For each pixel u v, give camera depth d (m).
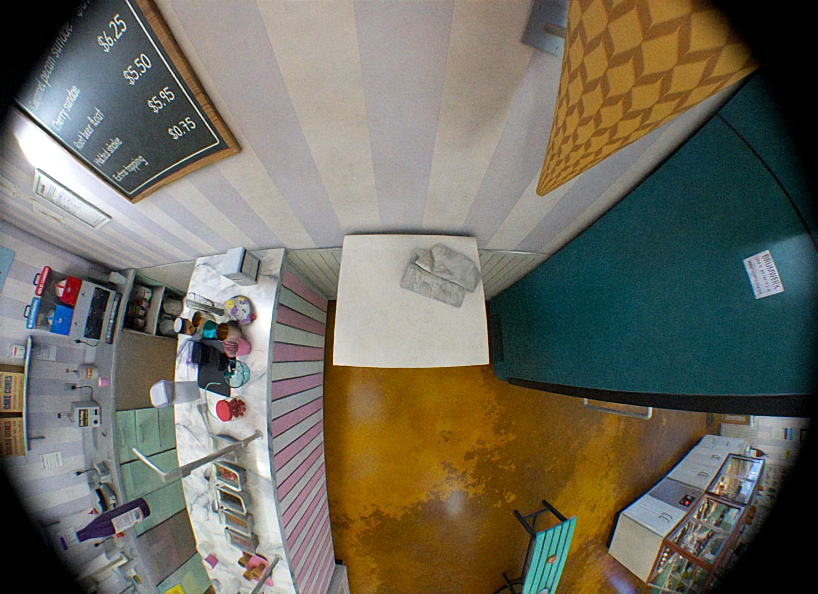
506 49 0.163
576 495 1.012
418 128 0.352
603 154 0.132
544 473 1.160
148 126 0.169
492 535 0.976
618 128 0.091
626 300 0.420
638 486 0.850
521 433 1.316
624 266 0.425
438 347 0.609
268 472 0.540
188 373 0.651
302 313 1.112
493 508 1.090
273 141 0.347
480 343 0.610
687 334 0.201
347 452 1.310
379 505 1.148
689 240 0.191
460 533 1.016
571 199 0.484
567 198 0.484
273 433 0.682
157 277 1.089
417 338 0.618
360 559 0.914
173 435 1.028
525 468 1.201
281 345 0.863
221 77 0.167
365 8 0.120
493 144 0.369
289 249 0.865
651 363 0.302
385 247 0.714
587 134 0.123
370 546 0.981
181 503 0.745
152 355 1.030
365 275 0.682
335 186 0.522
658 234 0.284
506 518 1.034
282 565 0.358
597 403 1.323
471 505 1.120
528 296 1.059
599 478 1.031
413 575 0.834
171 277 1.109
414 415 1.410
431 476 1.238
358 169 0.467
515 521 1.009
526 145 0.350
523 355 1.074
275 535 0.427
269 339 0.716
